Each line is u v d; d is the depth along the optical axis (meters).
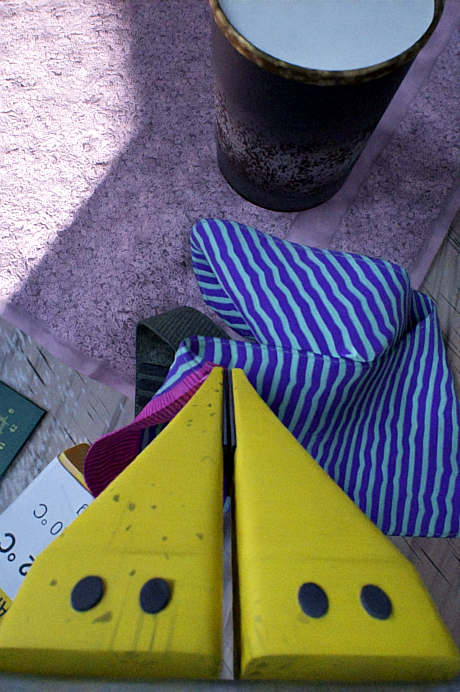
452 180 0.183
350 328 0.127
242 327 0.165
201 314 0.135
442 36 0.199
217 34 0.110
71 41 0.195
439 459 0.156
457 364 0.171
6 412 0.162
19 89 0.189
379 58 0.107
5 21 0.198
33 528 0.131
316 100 0.108
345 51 0.107
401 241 0.177
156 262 0.162
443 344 0.156
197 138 0.185
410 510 0.156
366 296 0.128
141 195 0.179
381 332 0.127
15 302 0.169
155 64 0.193
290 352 0.126
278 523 0.058
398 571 0.051
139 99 0.190
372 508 0.157
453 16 0.201
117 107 0.189
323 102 0.109
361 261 0.132
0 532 0.131
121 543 0.052
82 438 0.163
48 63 0.192
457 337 0.174
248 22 0.108
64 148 0.184
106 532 0.053
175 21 0.198
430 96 0.192
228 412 0.101
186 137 0.186
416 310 0.159
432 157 0.185
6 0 0.200
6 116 0.186
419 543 0.157
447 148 0.186
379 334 0.127
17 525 0.131
